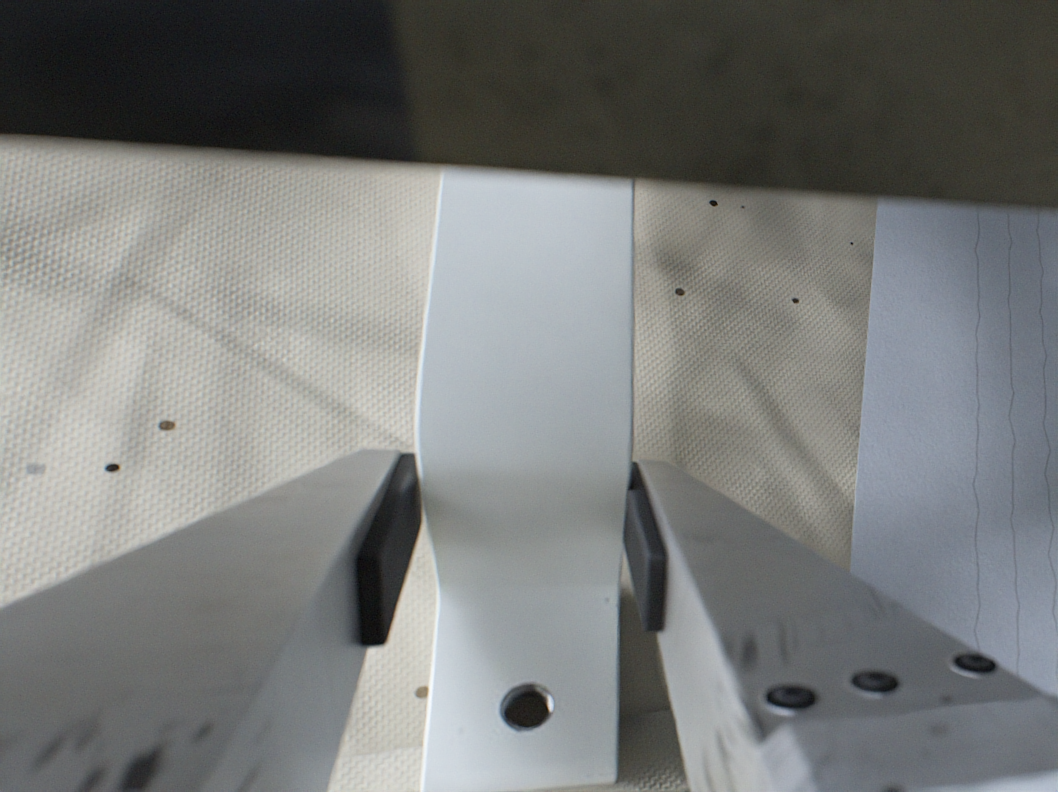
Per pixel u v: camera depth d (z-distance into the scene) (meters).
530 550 0.108
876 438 0.155
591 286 0.104
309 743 0.060
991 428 0.167
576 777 0.108
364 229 0.132
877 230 0.176
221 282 0.120
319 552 0.069
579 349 0.100
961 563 0.152
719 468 0.140
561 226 0.106
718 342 0.150
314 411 0.118
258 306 0.121
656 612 0.090
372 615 0.078
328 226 0.129
